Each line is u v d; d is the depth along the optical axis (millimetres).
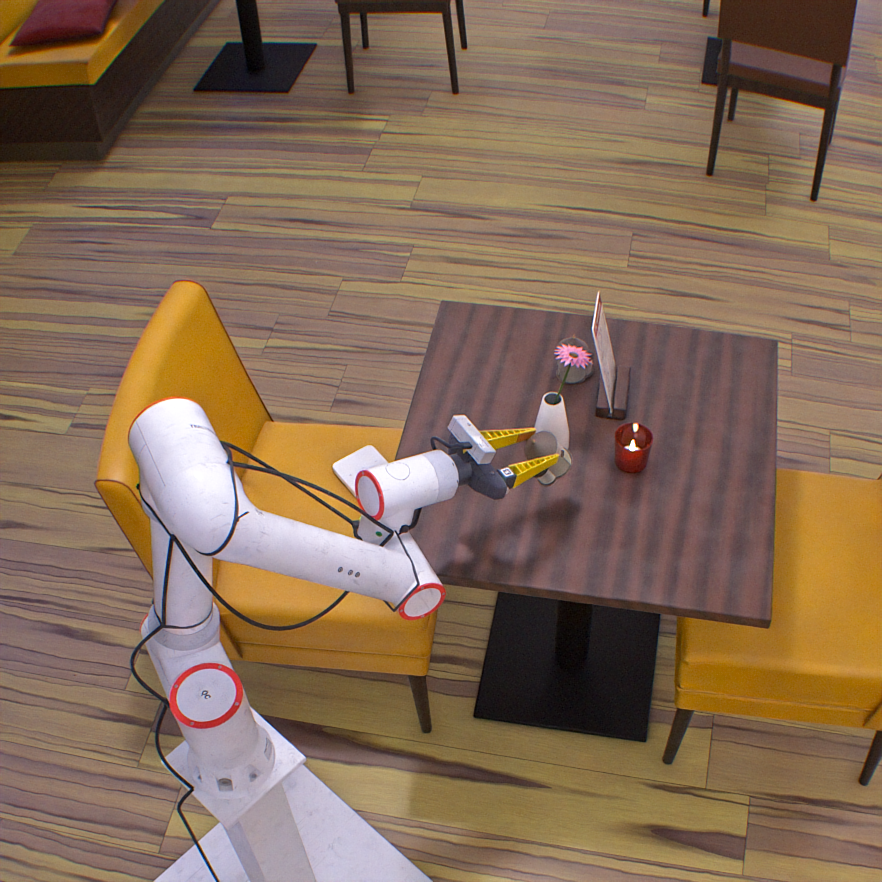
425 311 3479
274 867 2248
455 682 2777
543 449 1923
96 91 3813
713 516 2065
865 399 3222
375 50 4383
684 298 3472
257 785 1945
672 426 2184
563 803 2597
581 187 3799
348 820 2584
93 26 3680
